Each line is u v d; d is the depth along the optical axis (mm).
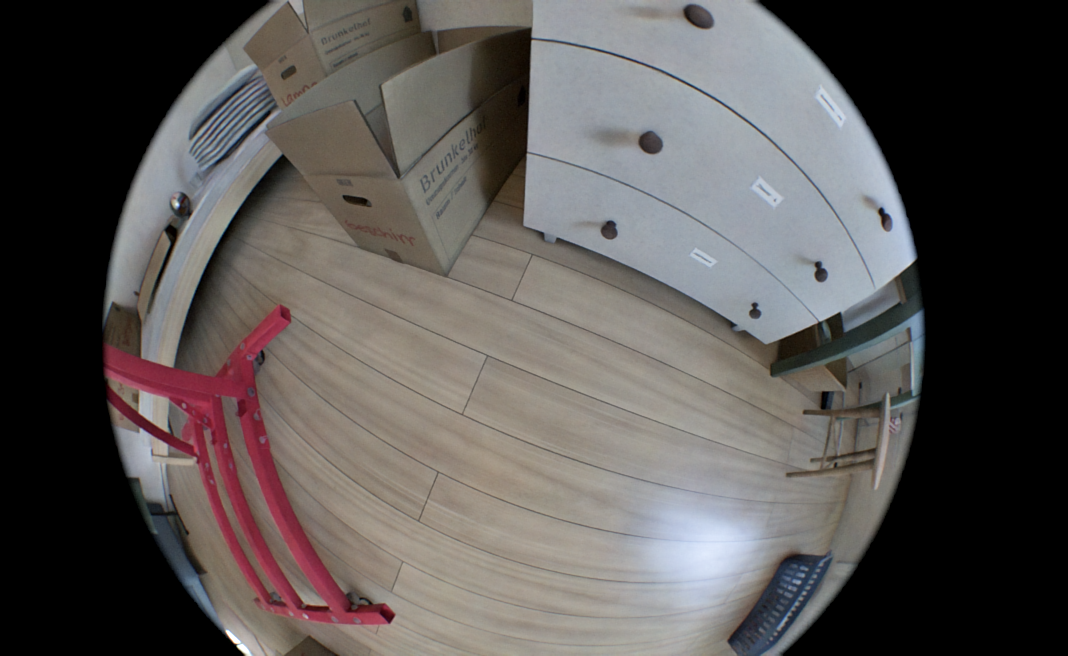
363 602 374
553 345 590
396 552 444
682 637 291
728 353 582
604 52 159
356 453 515
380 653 287
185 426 354
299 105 236
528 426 541
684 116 190
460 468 514
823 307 251
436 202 442
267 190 843
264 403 536
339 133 224
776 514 410
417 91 217
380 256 662
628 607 383
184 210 265
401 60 371
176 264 304
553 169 381
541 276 639
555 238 639
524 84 487
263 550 298
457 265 649
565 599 408
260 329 468
